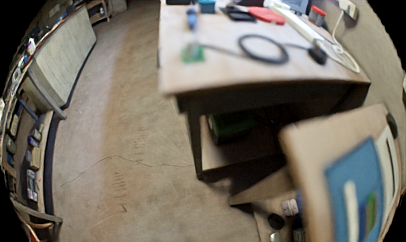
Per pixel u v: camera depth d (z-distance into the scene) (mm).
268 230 672
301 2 457
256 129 942
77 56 1352
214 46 275
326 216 134
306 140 184
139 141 1111
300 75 258
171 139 1125
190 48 248
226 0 472
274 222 655
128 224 833
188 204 926
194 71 248
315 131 190
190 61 257
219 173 1021
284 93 404
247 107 431
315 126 194
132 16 2353
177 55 269
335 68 294
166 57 267
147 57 1566
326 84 396
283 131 939
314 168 166
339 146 179
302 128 192
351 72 304
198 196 951
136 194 936
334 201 132
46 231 580
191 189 971
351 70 311
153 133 1143
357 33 276
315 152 176
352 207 118
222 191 968
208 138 911
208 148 884
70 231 702
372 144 170
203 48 277
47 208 731
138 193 941
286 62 265
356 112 214
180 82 236
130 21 2204
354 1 149
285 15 386
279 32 343
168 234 827
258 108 1013
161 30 324
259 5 418
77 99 1317
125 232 802
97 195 902
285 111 1011
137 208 893
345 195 140
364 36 241
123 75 1441
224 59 264
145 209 895
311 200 148
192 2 409
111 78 1431
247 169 1034
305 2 450
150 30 1907
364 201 128
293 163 186
